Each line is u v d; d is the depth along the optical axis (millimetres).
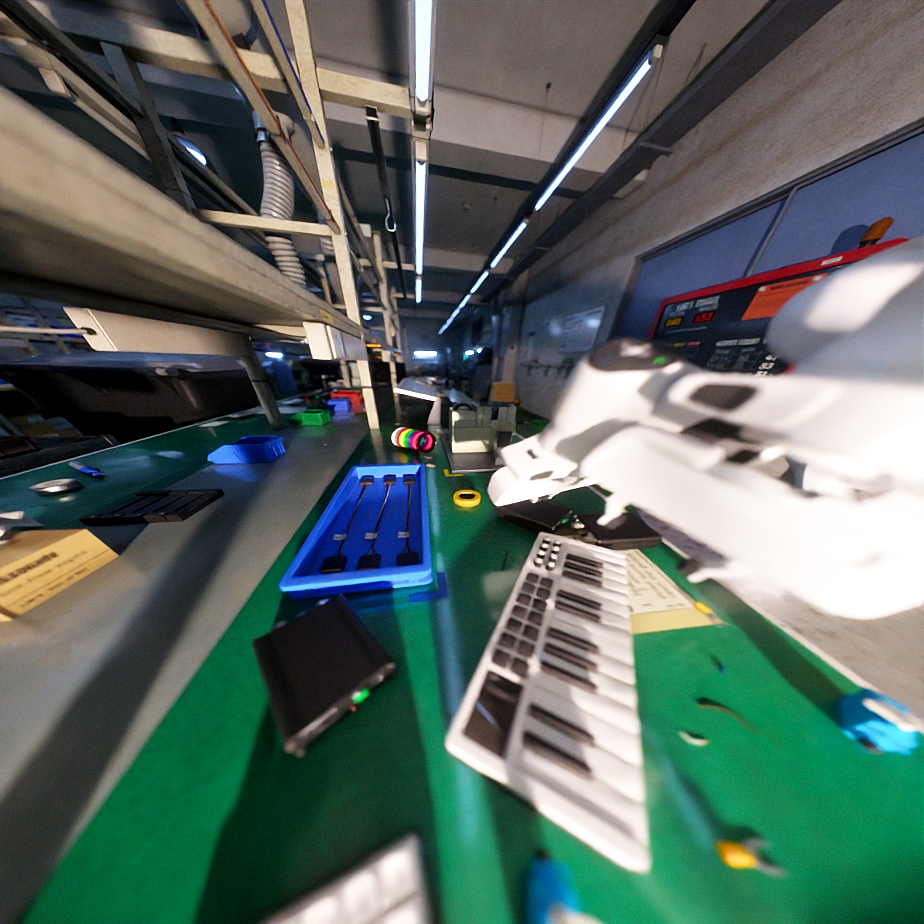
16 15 504
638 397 210
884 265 241
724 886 157
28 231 252
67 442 856
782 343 298
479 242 4161
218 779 190
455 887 154
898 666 404
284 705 207
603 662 253
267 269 361
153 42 572
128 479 628
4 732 209
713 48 1566
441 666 266
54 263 344
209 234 260
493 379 6734
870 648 429
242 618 306
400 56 1670
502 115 1965
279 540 440
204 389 1444
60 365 1141
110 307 353
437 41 1585
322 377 2313
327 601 297
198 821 172
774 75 1486
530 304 4784
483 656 276
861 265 252
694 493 188
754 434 161
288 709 205
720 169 1770
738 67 1295
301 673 228
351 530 462
